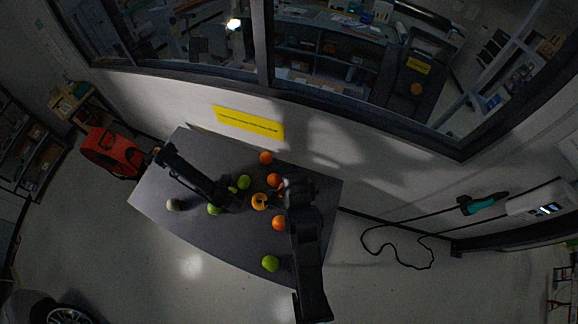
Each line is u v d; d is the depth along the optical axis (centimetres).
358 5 313.9
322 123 66.9
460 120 251.5
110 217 130.6
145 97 95.4
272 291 120.3
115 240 120.4
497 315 91.7
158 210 75.7
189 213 77.2
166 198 79.4
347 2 341.4
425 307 111.6
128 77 79.5
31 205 104.3
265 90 63.8
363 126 61.6
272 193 48.5
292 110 66.1
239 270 126.5
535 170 36.3
